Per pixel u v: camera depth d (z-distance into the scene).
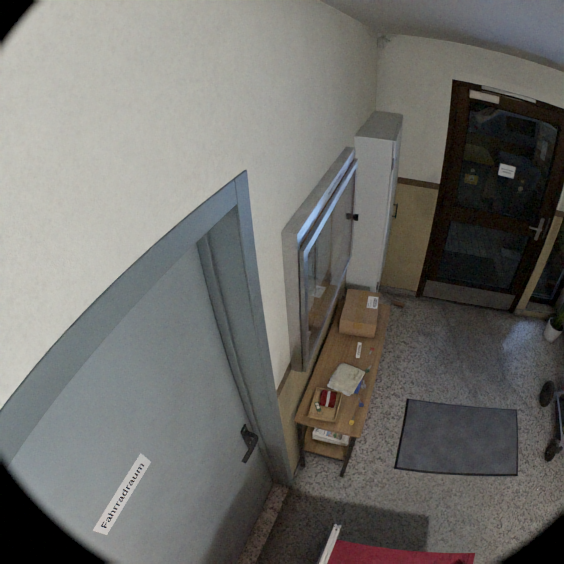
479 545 1.192
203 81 0.423
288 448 1.462
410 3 0.701
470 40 1.441
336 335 1.801
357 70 1.472
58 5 0.164
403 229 2.882
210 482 0.881
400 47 2.013
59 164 0.238
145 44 0.294
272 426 1.144
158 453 0.605
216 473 0.921
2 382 0.186
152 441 0.584
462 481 1.646
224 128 0.511
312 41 0.806
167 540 0.614
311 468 1.866
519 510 1.321
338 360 1.657
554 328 2.492
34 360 0.229
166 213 0.419
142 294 0.387
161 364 0.611
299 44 0.725
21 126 0.184
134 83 0.302
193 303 0.707
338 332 1.819
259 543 1.389
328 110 1.091
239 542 1.259
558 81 1.653
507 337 2.695
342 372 1.574
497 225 2.541
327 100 1.057
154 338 0.583
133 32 0.269
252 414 1.105
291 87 0.740
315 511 1.594
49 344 0.250
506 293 2.866
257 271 0.743
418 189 2.624
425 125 2.303
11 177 0.188
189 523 0.743
